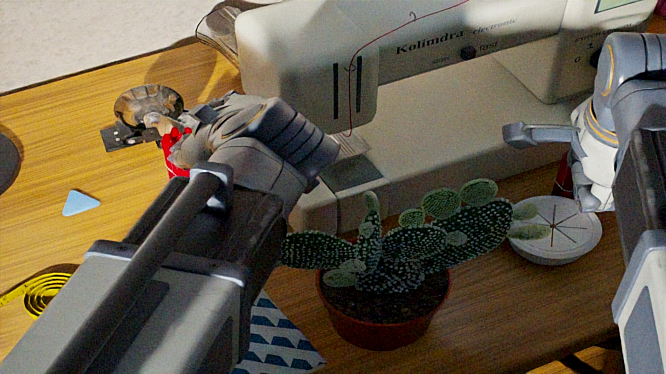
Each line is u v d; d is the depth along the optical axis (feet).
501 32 3.291
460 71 3.893
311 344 3.385
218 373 1.883
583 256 3.637
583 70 3.636
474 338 3.407
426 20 3.152
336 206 3.513
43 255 3.628
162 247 1.816
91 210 3.768
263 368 3.322
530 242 3.541
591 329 3.431
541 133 2.710
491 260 3.624
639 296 1.773
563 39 3.447
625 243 2.032
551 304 3.499
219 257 1.969
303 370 3.318
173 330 1.756
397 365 3.337
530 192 3.836
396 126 3.697
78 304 1.796
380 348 3.348
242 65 3.318
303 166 2.424
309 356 3.352
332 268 3.269
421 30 3.137
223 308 1.824
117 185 3.849
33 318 3.434
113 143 3.959
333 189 3.513
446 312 3.476
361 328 3.168
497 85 3.843
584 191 2.865
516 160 3.768
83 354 1.579
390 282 3.138
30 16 3.971
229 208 2.103
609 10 3.384
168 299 1.823
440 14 3.172
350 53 3.054
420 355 3.362
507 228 3.068
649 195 1.879
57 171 3.895
